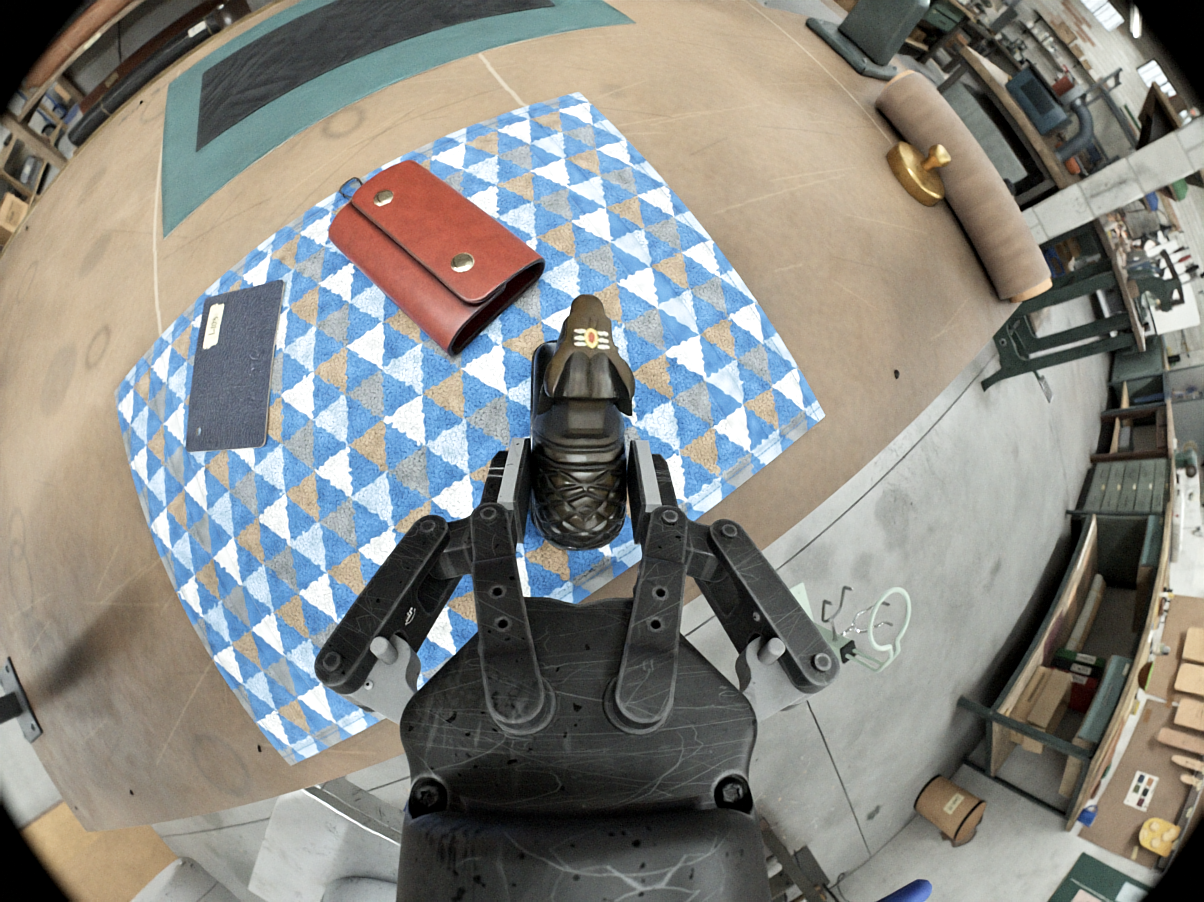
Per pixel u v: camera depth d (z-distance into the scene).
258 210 0.165
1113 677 0.640
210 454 0.152
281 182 0.169
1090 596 1.295
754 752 1.094
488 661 0.072
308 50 0.169
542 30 0.208
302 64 0.168
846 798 1.161
